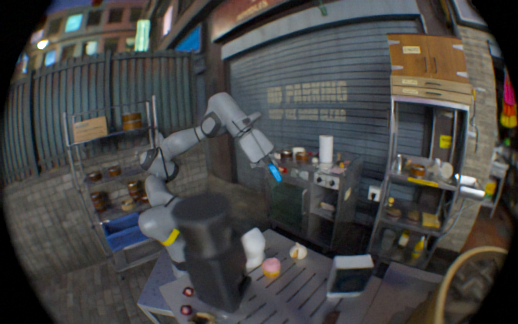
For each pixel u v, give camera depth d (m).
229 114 0.638
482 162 0.721
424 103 0.810
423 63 0.735
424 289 0.315
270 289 0.471
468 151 0.836
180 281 0.486
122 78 1.369
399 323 0.250
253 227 2.161
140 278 1.248
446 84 0.652
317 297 0.421
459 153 0.890
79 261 1.075
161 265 0.760
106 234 1.158
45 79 0.705
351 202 1.587
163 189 0.709
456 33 0.577
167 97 1.792
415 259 1.033
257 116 0.627
